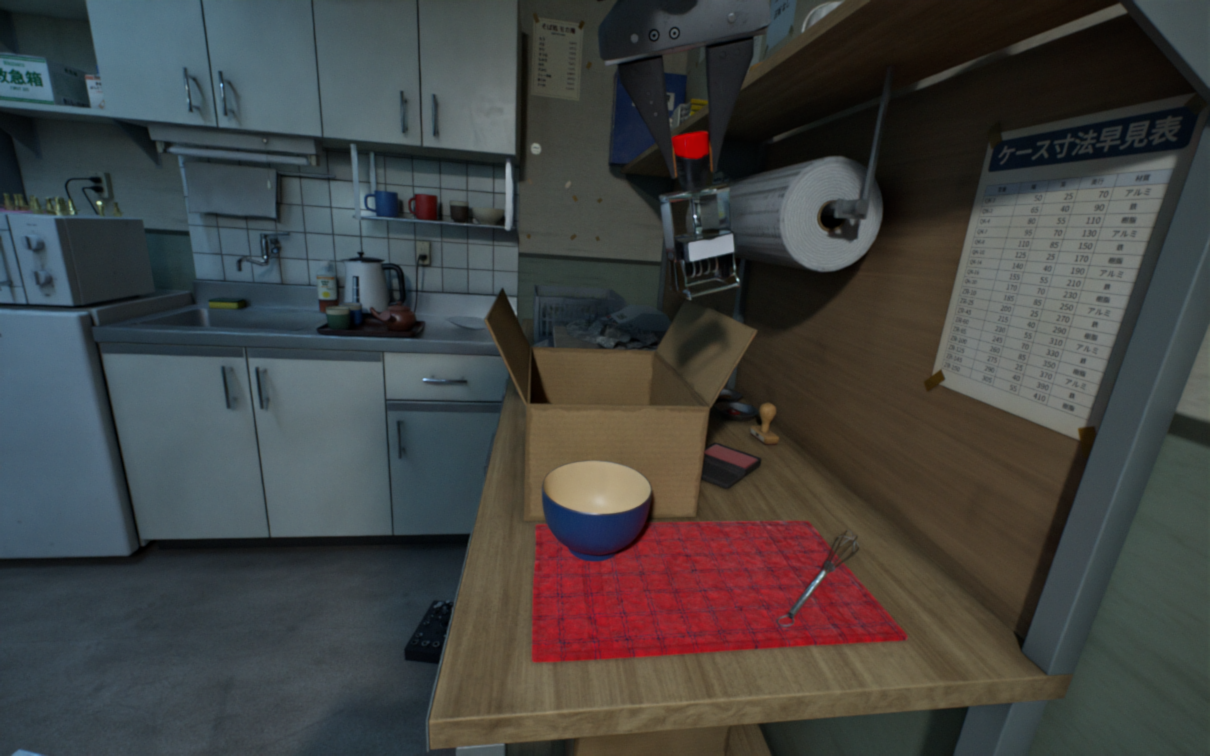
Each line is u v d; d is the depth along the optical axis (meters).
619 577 0.577
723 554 0.633
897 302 0.735
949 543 0.630
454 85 1.620
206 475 1.663
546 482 0.619
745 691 0.447
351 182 1.913
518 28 1.635
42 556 1.628
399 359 1.646
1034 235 0.530
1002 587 0.557
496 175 1.976
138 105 1.520
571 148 1.993
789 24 1.121
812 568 0.618
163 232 1.879
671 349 0.901
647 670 0.461
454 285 2.067
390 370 1.652
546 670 0.454
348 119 1.605
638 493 0.646
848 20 0.514
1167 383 0.409
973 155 0.612
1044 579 0.511
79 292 1.480
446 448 1.752
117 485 1.612
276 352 1.587
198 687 1.283
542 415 0.640
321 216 1.931
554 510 0.563
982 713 0.524
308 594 1.619
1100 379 0.464
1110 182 0.461
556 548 0.620
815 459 0.940
